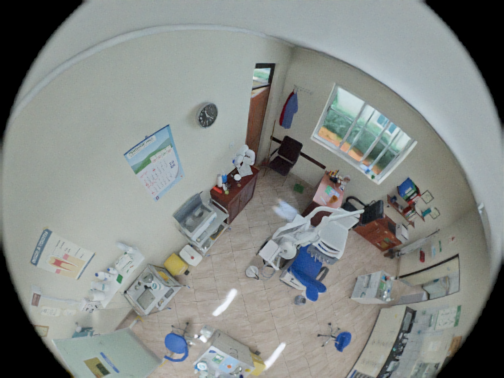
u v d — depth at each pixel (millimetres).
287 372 1233
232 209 2351
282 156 3315
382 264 2585
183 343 1145
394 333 991
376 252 2772
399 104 1202
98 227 700
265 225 2900
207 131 1360
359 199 2875
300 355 1469
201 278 2173
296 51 1611
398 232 2205
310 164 3162
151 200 1178
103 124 473
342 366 1163
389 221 2456
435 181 1291
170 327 1539
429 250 1640
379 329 1415
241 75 1194
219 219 2086
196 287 2067
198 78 858
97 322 664
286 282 2192
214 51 763
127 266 1012
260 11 268
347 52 595
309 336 1711
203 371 731
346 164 2588
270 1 165
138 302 1142
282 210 3141
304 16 236
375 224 2468
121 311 1197
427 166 1332
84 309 459
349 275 2435
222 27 585
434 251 1453
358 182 2644
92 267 676
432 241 1654
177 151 1172
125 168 778
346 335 1334
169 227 1658
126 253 1035
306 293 1309
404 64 182
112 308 991
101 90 342
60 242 347
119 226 917
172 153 1130
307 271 2031
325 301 2123
